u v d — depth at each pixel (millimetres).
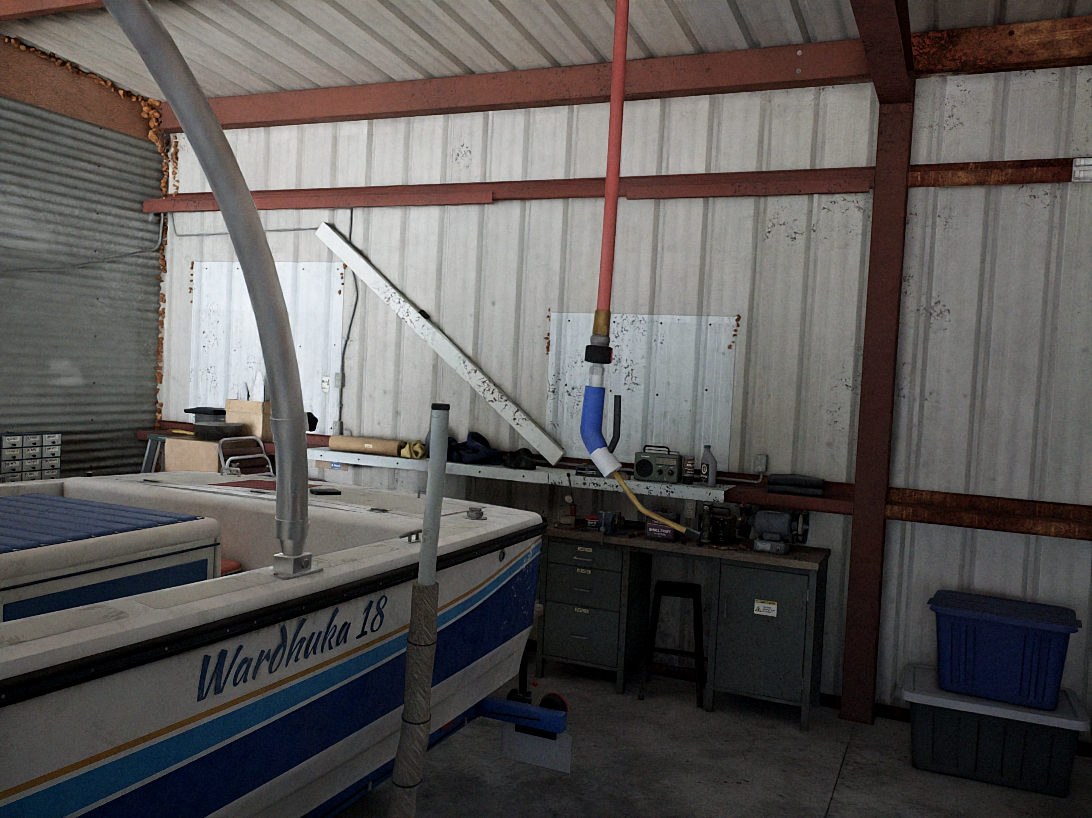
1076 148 4823
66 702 1687
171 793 1963
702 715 5090
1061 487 4880
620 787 4163
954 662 4519
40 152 6362
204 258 7239
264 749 2225
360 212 6610
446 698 3158
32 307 6394
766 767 4458
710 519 5225
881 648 5249
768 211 5456
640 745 4640
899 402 5184
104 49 6193
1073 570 4864
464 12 5189
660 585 5407
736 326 5548
